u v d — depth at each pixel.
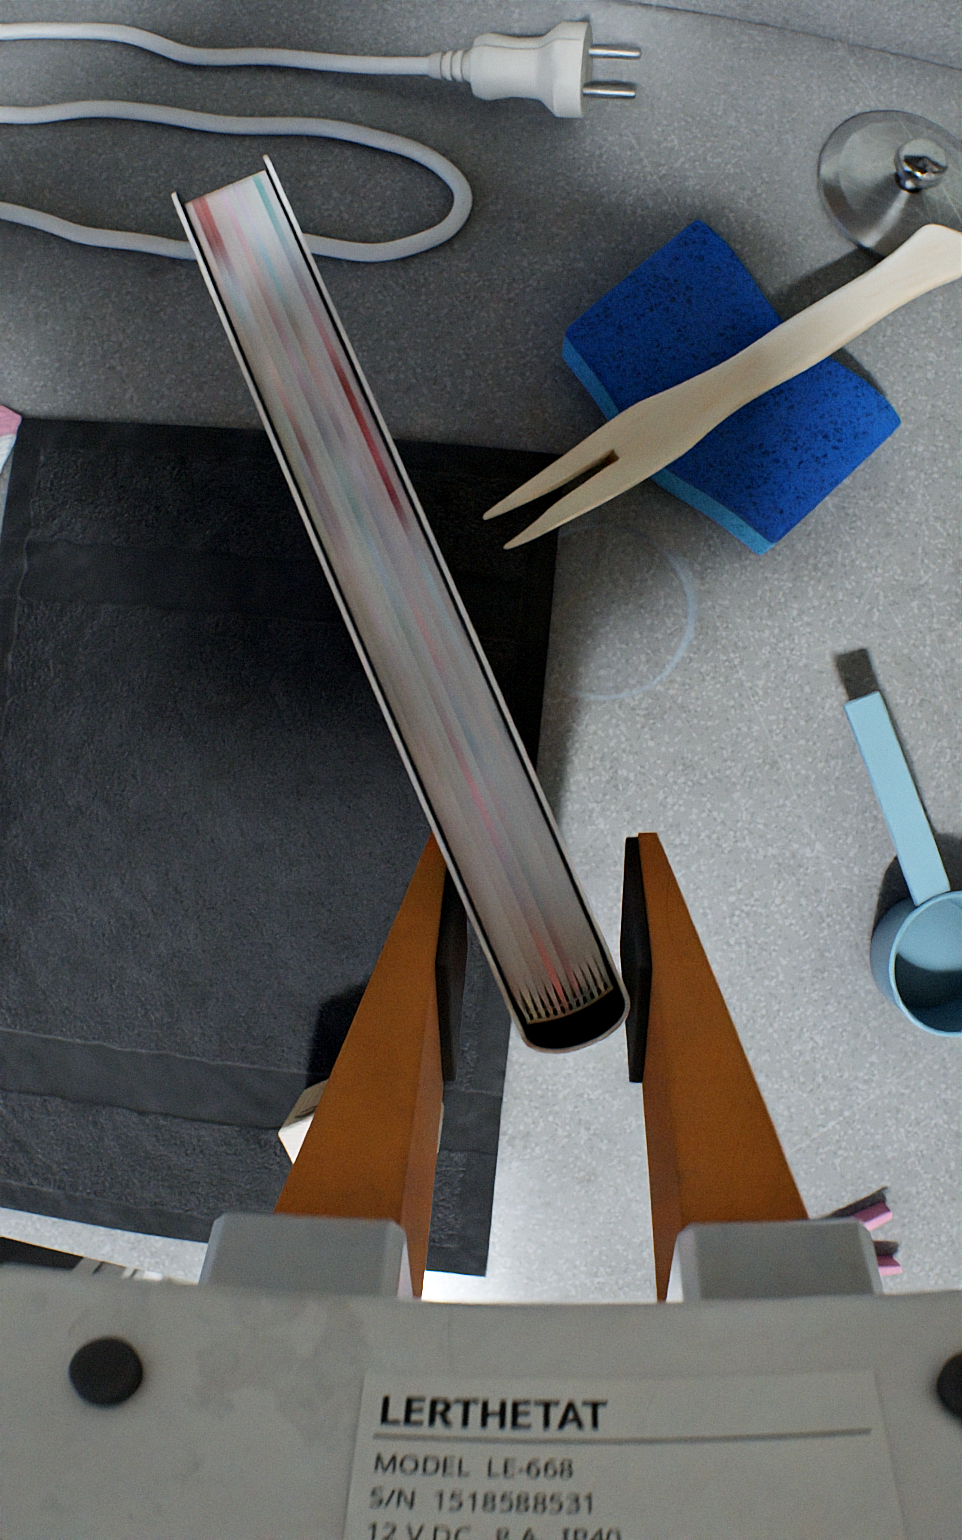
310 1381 0.085
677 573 0.385
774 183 0.390
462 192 0.385
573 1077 0.380
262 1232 0.111
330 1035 0.377
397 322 0.390
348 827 0.379
